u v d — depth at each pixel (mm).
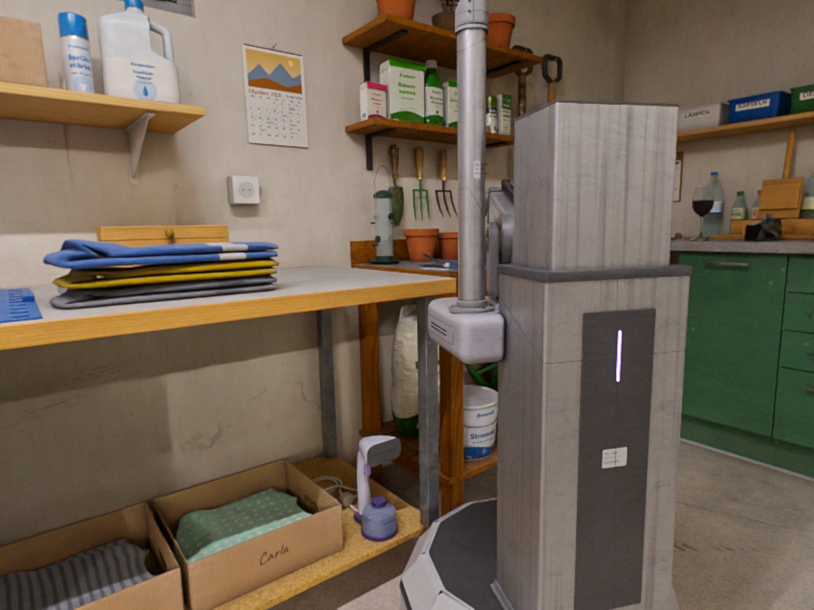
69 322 835
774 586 1424
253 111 1668
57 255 910
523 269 865
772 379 1999
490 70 2170
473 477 2058
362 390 2020
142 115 1266
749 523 1717
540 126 833
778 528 1688
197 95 1566
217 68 1593
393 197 1989
